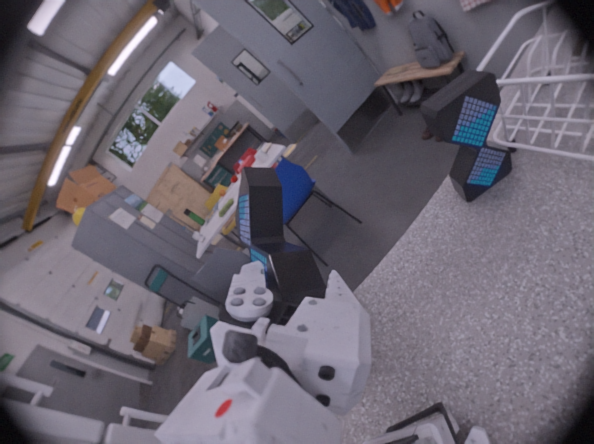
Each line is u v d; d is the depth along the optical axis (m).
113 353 2.758
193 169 5.359
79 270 3.373
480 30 0.884
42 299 2.329
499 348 0.142
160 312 4.445
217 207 2.167
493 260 0.189
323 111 2.004
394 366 0.210
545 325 0.121
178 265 1.956
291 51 1.674
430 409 0.115
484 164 0.206
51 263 2.887
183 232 2.569
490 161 0.203
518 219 0.184
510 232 0.186
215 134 5.181
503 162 0.202
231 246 3.441
